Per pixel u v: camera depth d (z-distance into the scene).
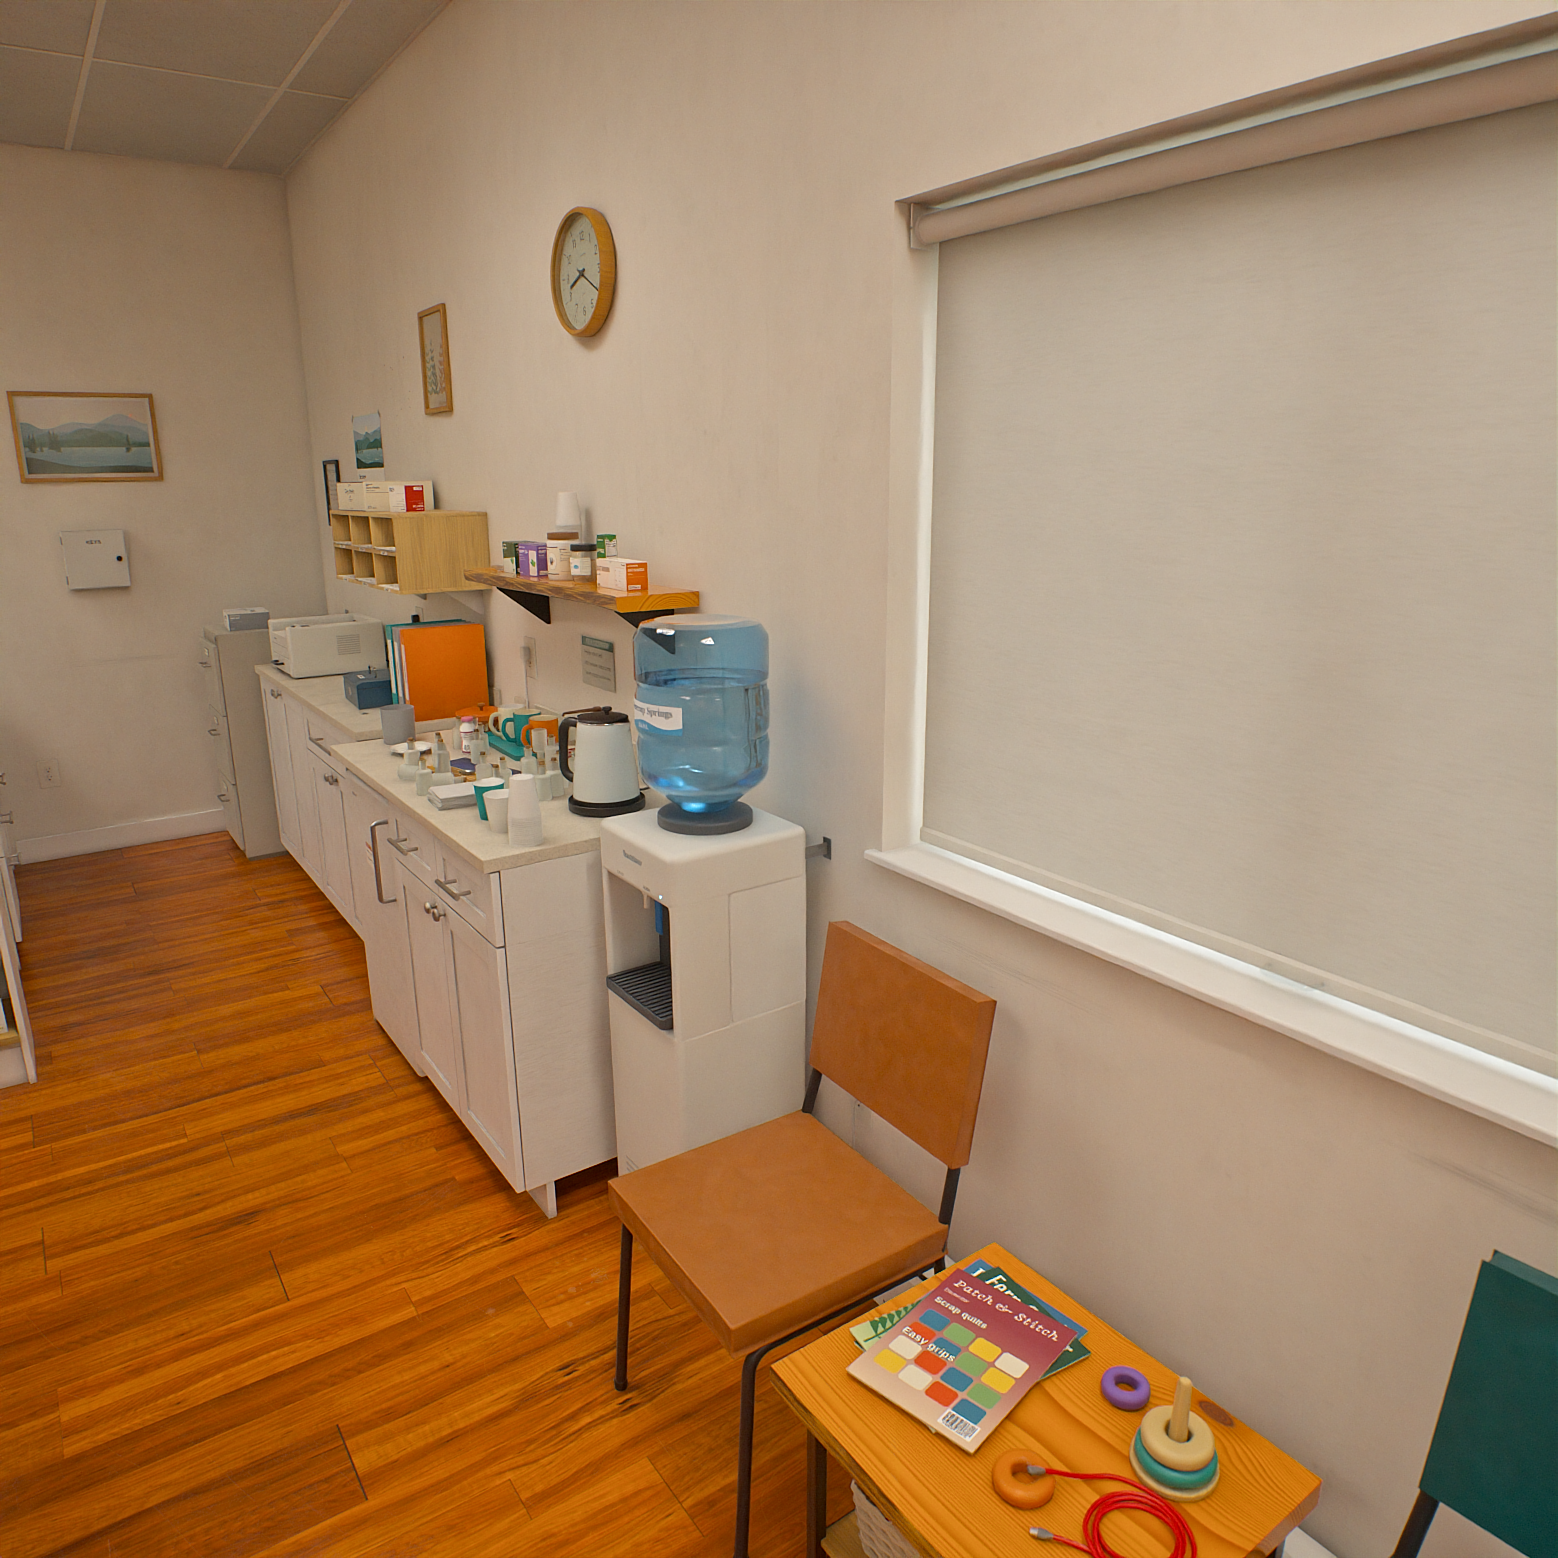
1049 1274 1.910
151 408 4.783
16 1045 3.037
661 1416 1.969
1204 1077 1.578
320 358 4.841
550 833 2.392
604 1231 2.470
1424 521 1.293
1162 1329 1.715
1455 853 1.324
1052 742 1.828
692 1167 1.947
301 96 3.886
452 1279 2.316
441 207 3.419
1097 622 1.713
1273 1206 1.515
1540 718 1.223
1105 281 1.600
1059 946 1.772
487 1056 2.478
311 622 4.577
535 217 2.893
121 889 4.566
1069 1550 1.228
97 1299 2.240
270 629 4.499
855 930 2.017
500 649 3.578
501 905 2.276
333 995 3.617
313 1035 3.352
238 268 4.874
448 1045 2.708
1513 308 1.178
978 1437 1.366
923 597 2.034
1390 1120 1.355
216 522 5.048
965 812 2.027
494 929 2.273
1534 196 1.142
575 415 2.879
